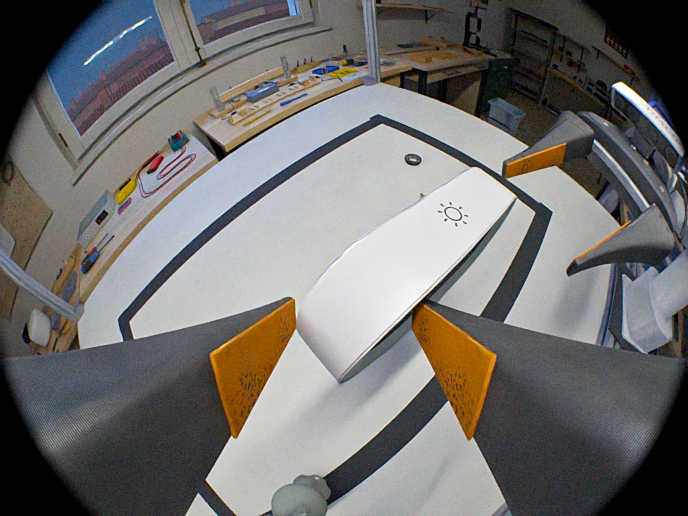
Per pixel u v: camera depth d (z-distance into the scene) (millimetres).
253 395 56
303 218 404
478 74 1442
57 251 540
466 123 519
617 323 197
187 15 423
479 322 57
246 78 863
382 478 211
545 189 393
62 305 297
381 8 905
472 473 194
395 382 271
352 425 250
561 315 272
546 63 1629
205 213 445
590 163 1624
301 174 460
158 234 440
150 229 454
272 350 75
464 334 52
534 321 277
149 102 589
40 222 384
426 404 252
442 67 923
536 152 125
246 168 497
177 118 765
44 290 237
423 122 524
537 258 323
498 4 1224
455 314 68
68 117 320
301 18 770
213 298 350
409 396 260
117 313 355
